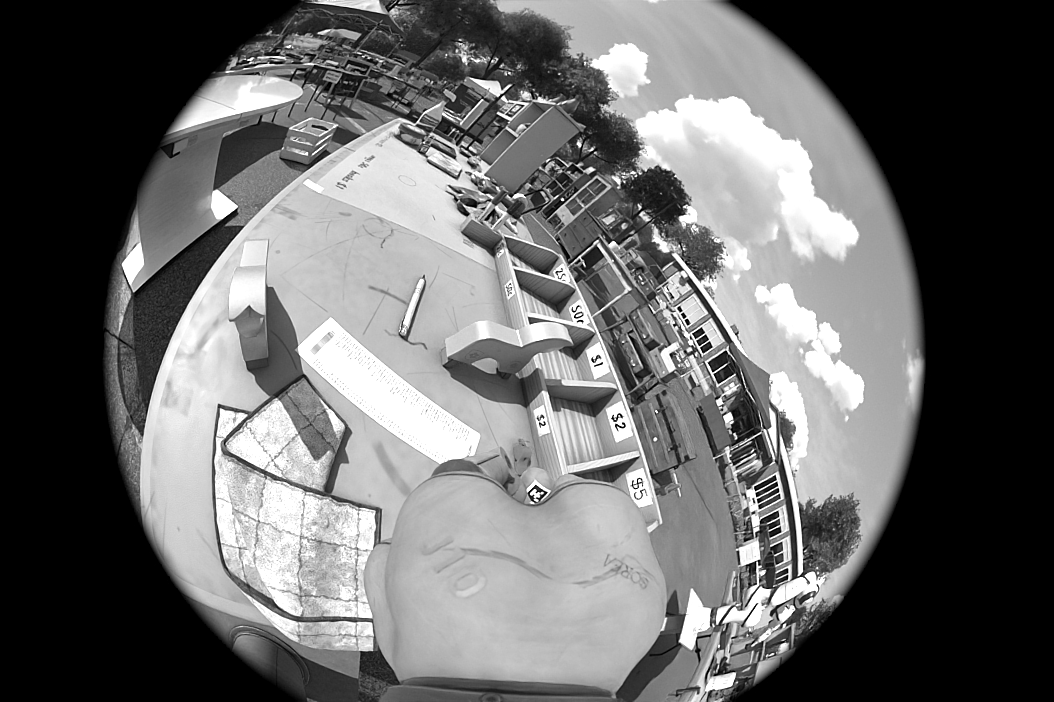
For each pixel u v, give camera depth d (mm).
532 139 926
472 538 52
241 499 95
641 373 2894
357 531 166
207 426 103
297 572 95
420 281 393
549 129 886
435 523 56
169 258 292
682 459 2074
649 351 2918
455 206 661
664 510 2157
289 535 111
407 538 54
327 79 1061
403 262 401
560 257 741
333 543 141
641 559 50
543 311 628
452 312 423
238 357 155
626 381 3124
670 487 386
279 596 67
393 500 211
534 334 354
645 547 55
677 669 717
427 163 728
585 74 16177
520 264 694
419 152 746
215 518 68
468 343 322
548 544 57
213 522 65
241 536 81
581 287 3915
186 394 91
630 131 22513
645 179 29001
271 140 979
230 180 642
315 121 1155
